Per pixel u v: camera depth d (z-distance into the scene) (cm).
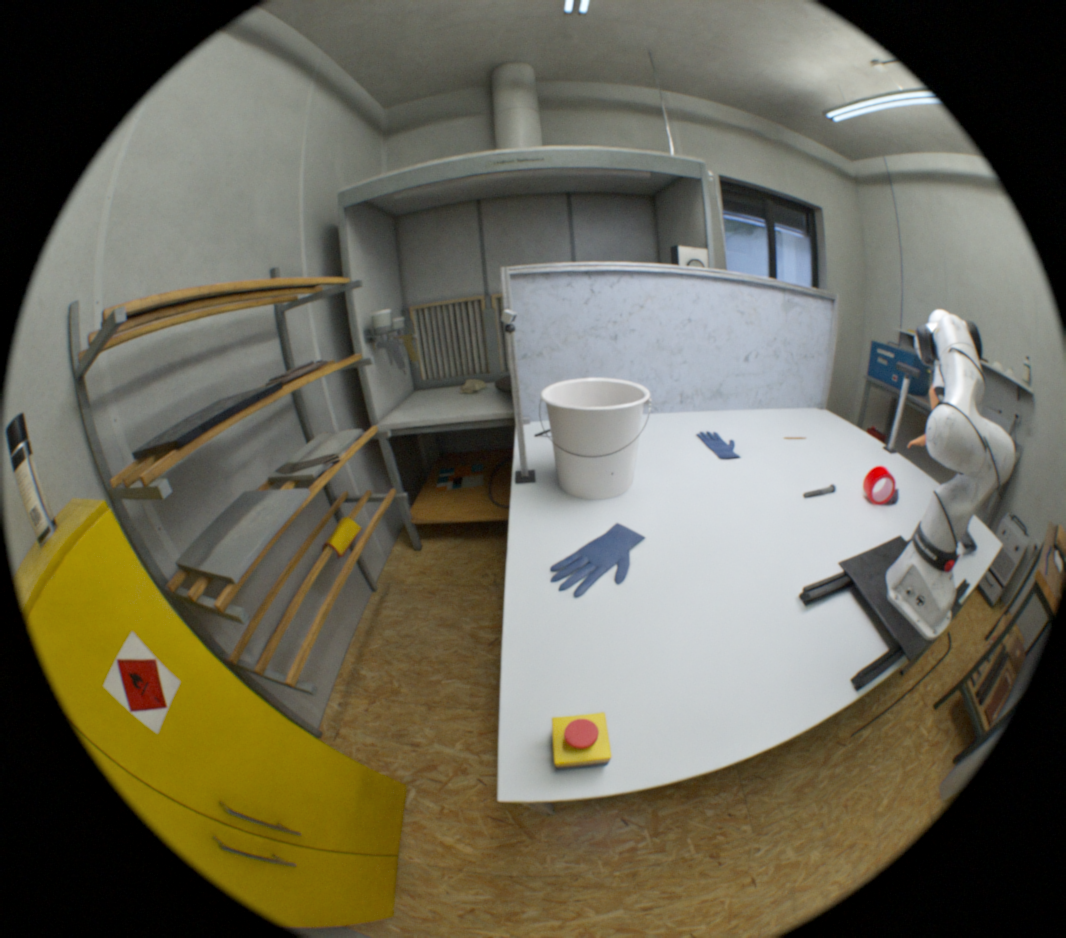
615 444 79.2
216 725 21.8
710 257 115.5
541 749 33.8
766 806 46.6
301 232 97.5
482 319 186.2
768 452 102.7
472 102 134.4
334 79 66.9
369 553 161.7
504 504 186.8
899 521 57.9
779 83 68.6
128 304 18.4
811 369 132.3
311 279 71.9
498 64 101.7
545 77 120.8
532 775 30.2
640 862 41.6
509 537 76.5
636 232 164.8
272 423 96.8
